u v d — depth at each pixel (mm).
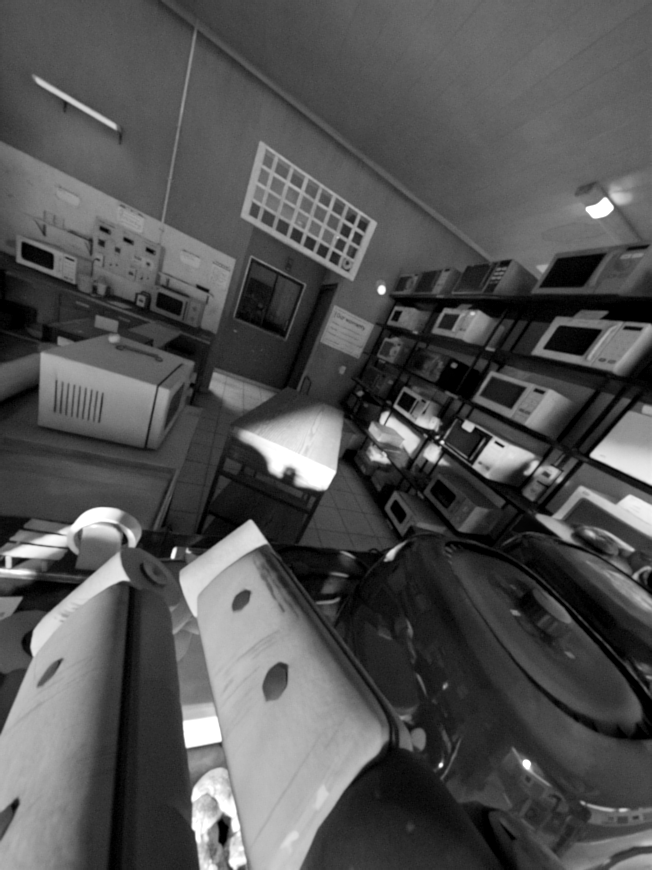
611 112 1739
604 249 1632
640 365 1507
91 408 867
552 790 175
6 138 2462
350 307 3888
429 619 263
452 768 203
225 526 1570
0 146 2464
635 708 232
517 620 266
